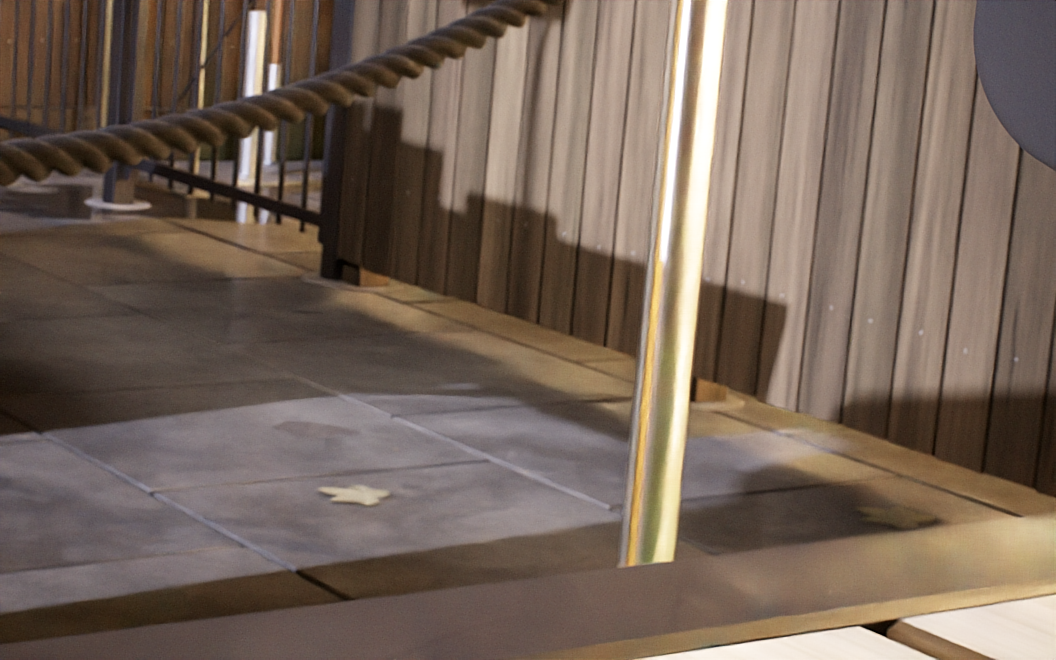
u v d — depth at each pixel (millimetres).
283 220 6112
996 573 583
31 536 3187
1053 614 554
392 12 5038
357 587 3077
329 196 5267
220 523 3321
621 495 3647
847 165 3952
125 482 3492
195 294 5001
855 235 3943
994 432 3714
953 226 3767
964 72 3736
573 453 3889
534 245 4662
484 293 4807
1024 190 3646
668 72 2185
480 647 496
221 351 4458
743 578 561
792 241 4067
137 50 6019
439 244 4928
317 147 7363
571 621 518
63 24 6819
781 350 4100
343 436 3879
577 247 4555
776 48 4083
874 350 3918
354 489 3544
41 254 5333
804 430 4191
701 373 4273
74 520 3278
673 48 2178
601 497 3626
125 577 3041
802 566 575
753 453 3992
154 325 4646
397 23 5024
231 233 5838
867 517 3625
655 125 4352
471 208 4830
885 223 3886
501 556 3271
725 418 4241
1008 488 3892
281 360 4420
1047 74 109
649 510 2245
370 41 5109
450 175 4886
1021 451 3671
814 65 4007
